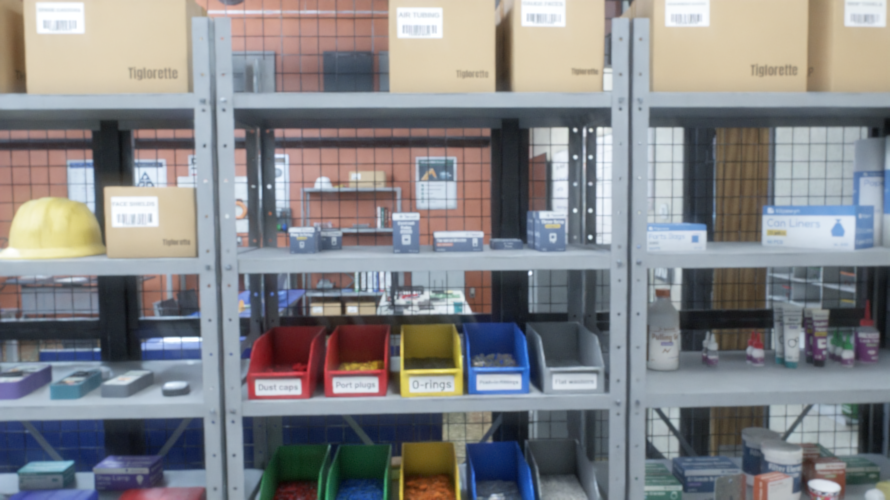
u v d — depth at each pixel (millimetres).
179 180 8863
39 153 8784
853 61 1627
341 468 1876
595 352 1684
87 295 8140
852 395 1632
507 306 2025
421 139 8886
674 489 1768
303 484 1849
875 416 2095
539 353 1674
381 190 8967
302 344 1849
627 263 1614
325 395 1600
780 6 1614
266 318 1998
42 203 1646
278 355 1850
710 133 3784
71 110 1749
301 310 9050
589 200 2023
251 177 1979
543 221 1677
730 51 1619
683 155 3791
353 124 1977
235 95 1528
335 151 8937
